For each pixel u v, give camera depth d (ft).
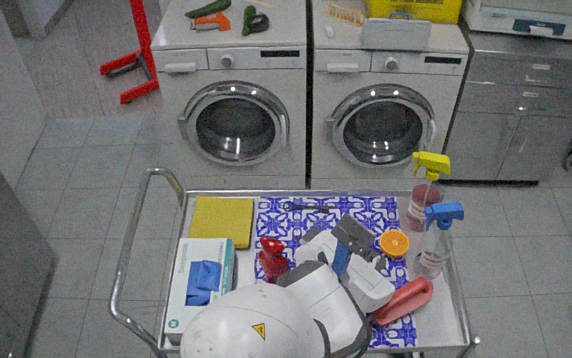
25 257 5.705
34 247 5.945
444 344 3.225
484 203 7.693
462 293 6.617
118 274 3.001
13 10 10.652
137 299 6.463
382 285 3.040
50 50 10.692
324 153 7.021
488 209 7.613
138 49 10.557
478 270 6.864
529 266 6.912
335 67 5.725
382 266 3.614
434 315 3.369
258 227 3.842
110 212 7.441
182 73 5.906
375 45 5.478
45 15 10.997
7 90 7.350
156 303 6.435
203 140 6.708
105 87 9.607
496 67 5.852
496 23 5.753
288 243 3.747
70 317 6.235
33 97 8.432
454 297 3.462
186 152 7.019
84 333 6.094
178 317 3.082
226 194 4.020
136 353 5.954
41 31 10.961
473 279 6.765
